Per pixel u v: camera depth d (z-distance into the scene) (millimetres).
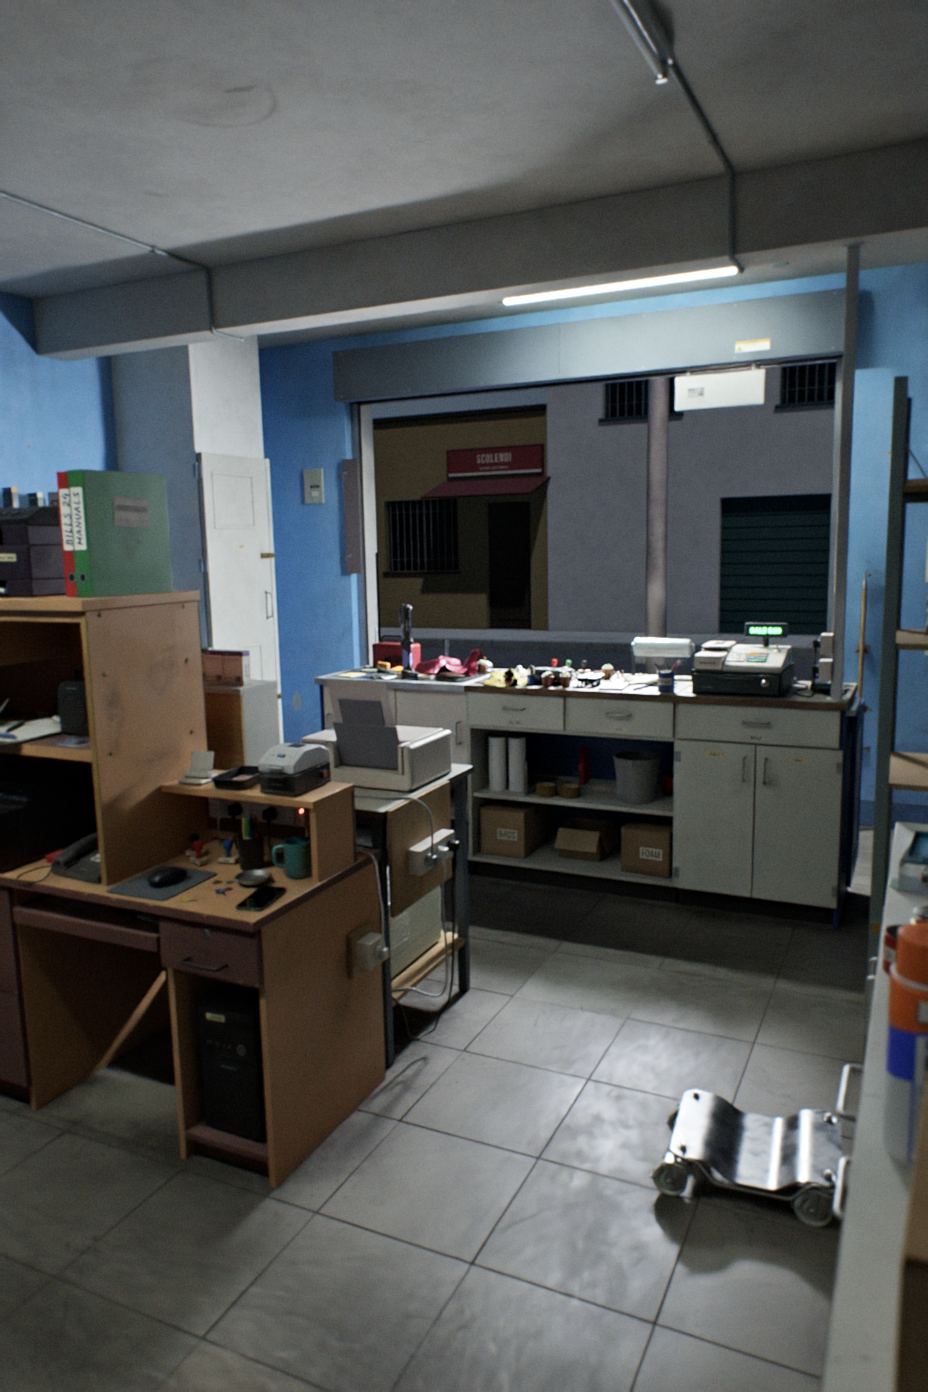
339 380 6093
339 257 4278
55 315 5028
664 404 7247
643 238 3712
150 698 2612
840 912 3976
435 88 2828
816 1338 1902
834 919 3865
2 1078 2747
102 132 3076
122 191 3584
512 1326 1948
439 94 2867
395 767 3019
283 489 6541
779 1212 2259
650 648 4452
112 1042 2986
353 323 5788
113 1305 2024
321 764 2598
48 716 2930
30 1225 2270
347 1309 2000
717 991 3369
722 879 4019
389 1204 2316
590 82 2812
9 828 2632
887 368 4883
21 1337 1946
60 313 5012
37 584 2555
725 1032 3089
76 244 4190
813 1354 1865
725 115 3051
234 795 2555
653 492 7349
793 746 3835
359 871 2667
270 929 2310
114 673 2492
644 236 3709
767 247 3530
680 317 5156
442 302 4189
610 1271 2088
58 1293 2060
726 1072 2857
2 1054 2731
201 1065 2538
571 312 5527
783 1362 1848
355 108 2946
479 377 5691
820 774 3789
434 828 3030
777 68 2753
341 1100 2640
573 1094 2760
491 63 2688
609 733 4138
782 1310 1973
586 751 4603
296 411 6406
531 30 2520
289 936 2382
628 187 3656
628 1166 2437
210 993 2473
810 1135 2345
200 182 3513
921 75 2814
